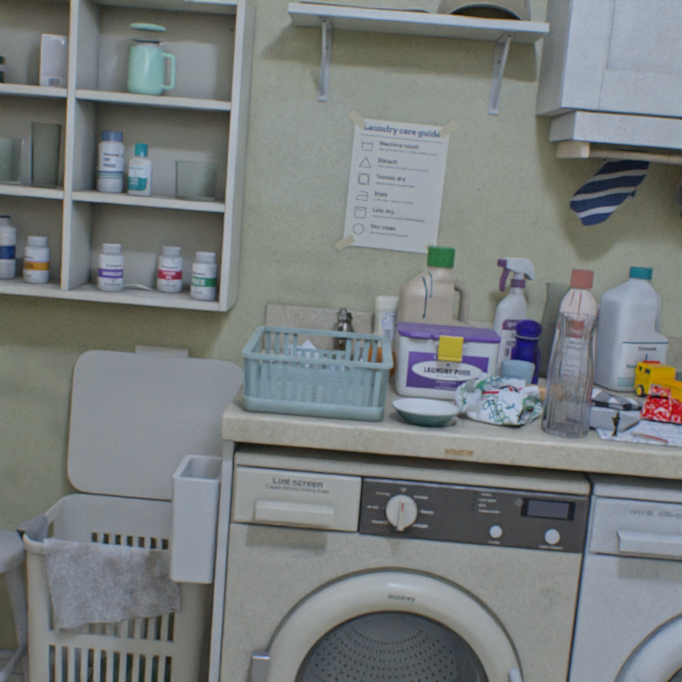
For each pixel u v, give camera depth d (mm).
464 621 1769
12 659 2358
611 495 1772
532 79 2268
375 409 1767
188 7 2187
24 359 2404
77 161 2181
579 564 1796
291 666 1793
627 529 1779
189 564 1838
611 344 2194
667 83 1952
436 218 2320
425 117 2288
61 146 2315
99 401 2376
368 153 2301
